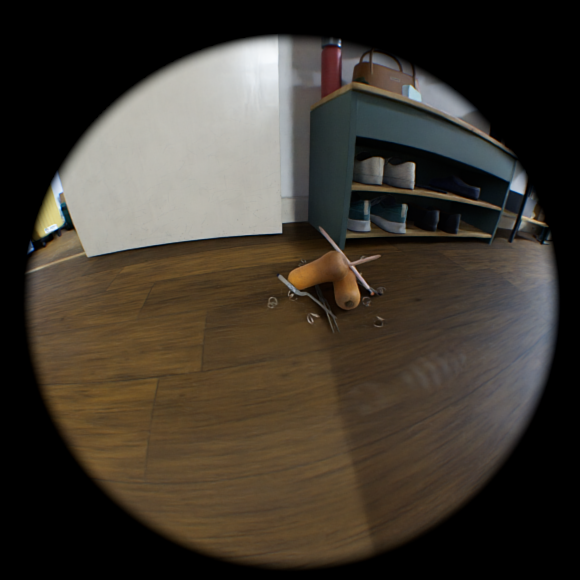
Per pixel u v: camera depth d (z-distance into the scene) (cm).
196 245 67.3
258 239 69.6
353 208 59.2
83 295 44.7
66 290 47.2
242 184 60.3
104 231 61.2
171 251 64.4
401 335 34.1
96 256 67.2
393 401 24.7
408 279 49.1
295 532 13.5
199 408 24.1
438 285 47.2
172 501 14.8
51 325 34.5
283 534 13.4
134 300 42.6
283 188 77.8
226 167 56.4
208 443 20.6
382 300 42.2
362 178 55.1
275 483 17.5
